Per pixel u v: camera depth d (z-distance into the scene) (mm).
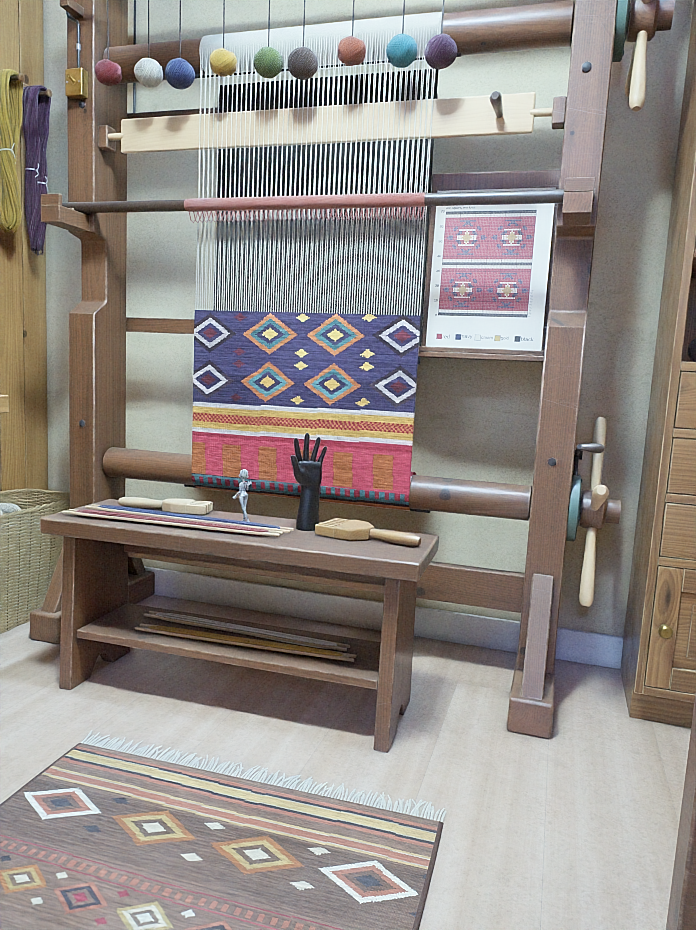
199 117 1866
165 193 2267
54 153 2372
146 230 2304
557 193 1576
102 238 2022
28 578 2112
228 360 1930
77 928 994
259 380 1910
